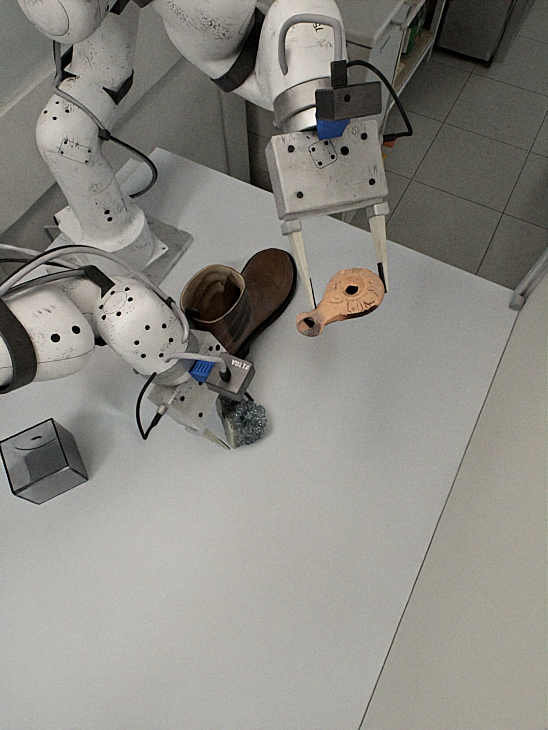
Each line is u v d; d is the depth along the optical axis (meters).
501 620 0.362
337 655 0.618
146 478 0.717
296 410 0.761
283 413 0.759
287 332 0.821
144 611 0.642
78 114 0.633
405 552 0.670
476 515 0.537
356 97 0.384
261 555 0.670
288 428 0.749
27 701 0.600
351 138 0.471
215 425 0.752
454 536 0.580
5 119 0.815
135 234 0.801
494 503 0.498
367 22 1.273
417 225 2.000
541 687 0.277
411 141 2.211
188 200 0.951
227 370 0.533
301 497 0.703
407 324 0.826
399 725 0.463
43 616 0.640
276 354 0.804
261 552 0.672
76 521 0.692
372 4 1.308
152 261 0.864
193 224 0.925
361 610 0.640
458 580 0.494
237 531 0.684
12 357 0.428
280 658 0.617
